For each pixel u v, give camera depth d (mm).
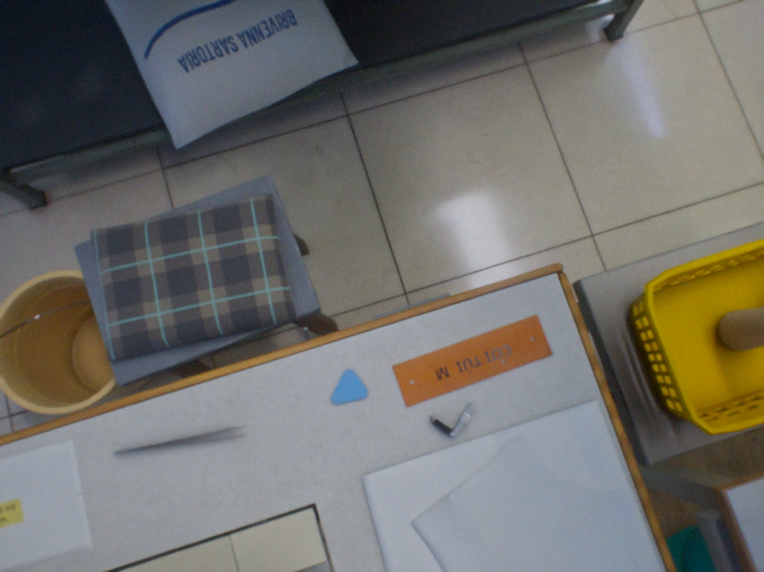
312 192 1479
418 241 1460
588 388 660
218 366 1406
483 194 1481
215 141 1500
